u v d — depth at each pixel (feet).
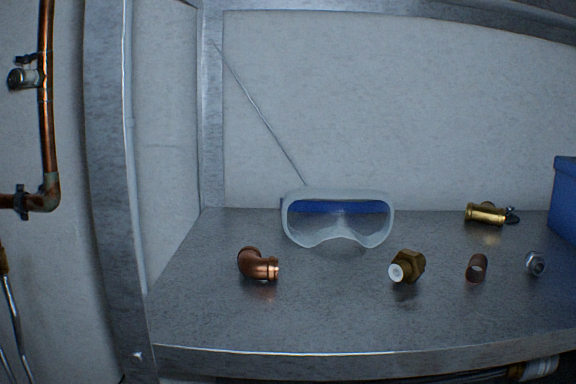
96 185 0.967
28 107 2.242
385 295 1.383
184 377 2.708
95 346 2.691
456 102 2.135
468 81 2.099
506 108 2.123
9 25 2.099
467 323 1.172
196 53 2.012
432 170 2.242
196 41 1.996
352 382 2.511
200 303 1.331
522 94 2.094
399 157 2.232
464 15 1.975
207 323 1.217
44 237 2.472
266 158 2.269
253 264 1.463
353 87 2.147
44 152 1.989
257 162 2.277
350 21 2.054
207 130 2.224
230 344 1.116
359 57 2.103
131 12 2.027
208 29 2.079
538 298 1.261
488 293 1.342
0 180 2.382
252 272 1.460
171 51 2.133
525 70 2.053
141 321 1.066
